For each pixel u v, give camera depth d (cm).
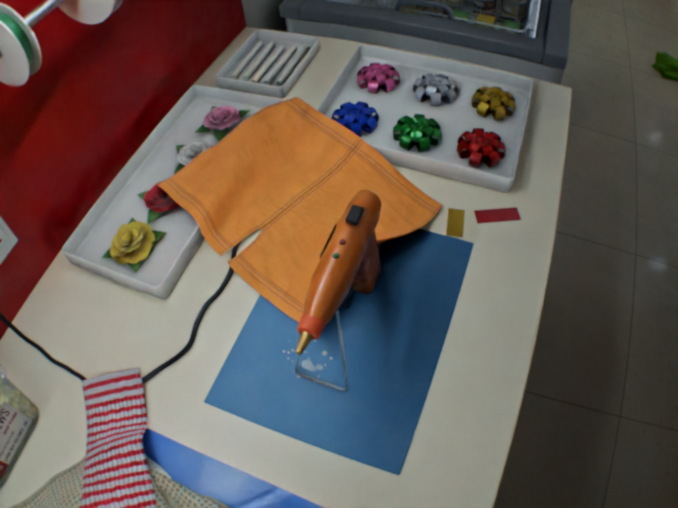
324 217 68.8
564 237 171.3
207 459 51.5
